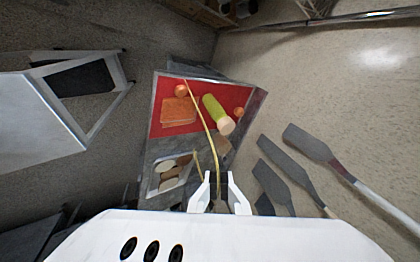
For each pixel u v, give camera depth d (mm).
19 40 681
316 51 410
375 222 264
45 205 1200
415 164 233
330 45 377
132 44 949
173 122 444
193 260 53
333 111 350
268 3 643
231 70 891
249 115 629
